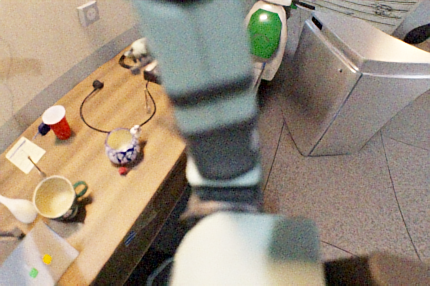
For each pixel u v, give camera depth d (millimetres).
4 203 539
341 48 1073
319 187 1433
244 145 210
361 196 1331
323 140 1436
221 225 213
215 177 238
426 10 3151
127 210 567
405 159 1525
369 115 1211
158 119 791
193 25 135
